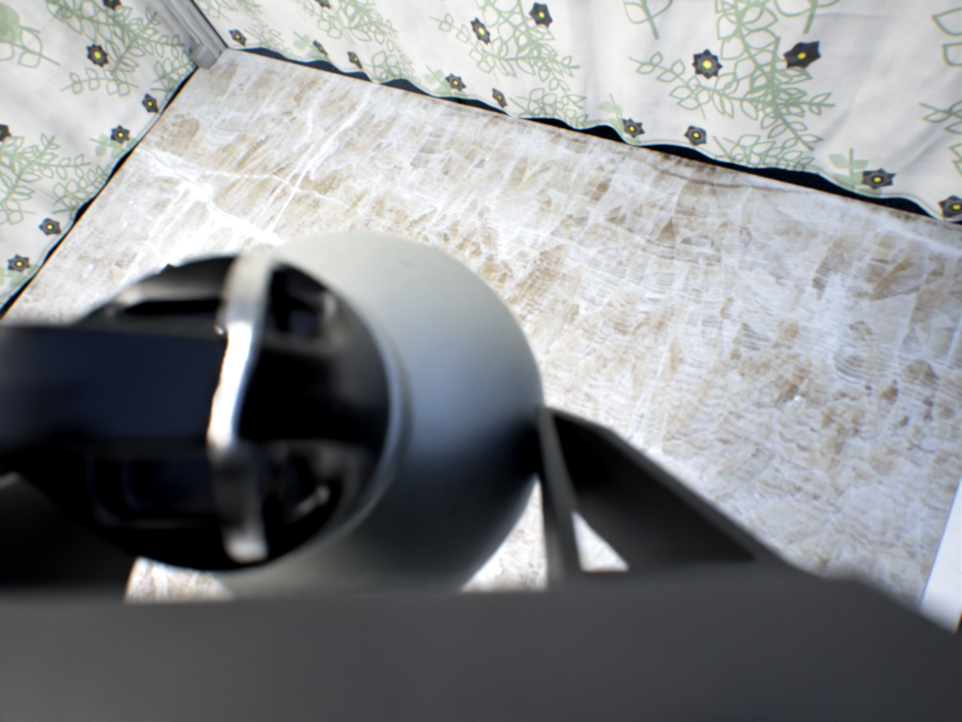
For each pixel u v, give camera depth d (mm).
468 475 82
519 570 544
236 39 958
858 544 482
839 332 550
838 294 564
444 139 777
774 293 581
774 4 464
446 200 737
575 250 660
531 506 564
